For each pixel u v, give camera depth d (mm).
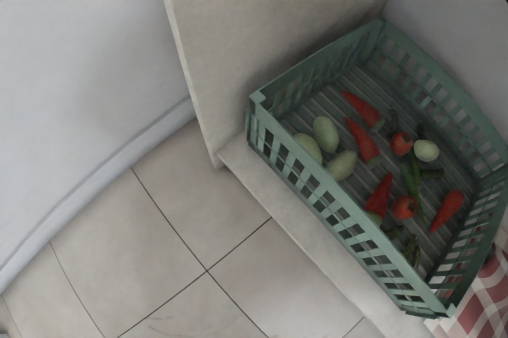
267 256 583
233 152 558
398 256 329
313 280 563
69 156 469
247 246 590
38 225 510
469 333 381
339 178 520
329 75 572
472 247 374
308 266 574
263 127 439
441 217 478
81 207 601
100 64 376
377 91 614
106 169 580
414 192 505
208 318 531
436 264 461
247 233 600
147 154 664
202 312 536
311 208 504
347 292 461
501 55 349
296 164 543
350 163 506
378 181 538
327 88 611
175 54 490
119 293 541
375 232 348
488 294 390
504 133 452
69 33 286
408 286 453
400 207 466
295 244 592
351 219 388
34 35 239
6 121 288
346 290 462
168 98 582
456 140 580
